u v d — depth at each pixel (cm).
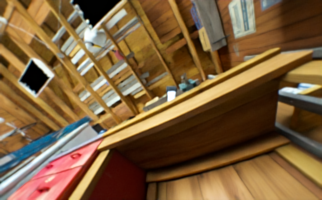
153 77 243.3
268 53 30.2
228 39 120.7
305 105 32.2
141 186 60.9
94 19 146.9
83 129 137.1
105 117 248.4
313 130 42.4
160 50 228.0
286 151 40.1
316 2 43.7
